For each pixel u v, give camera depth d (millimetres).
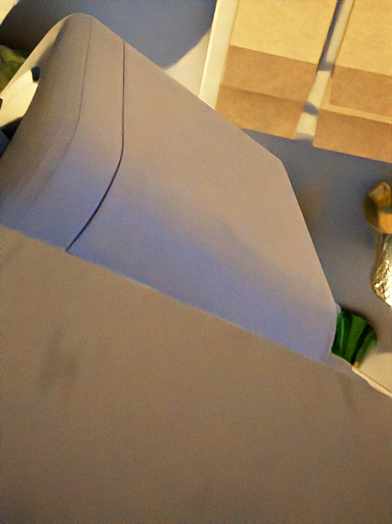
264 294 91
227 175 106
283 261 96
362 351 557
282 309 92
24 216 81
